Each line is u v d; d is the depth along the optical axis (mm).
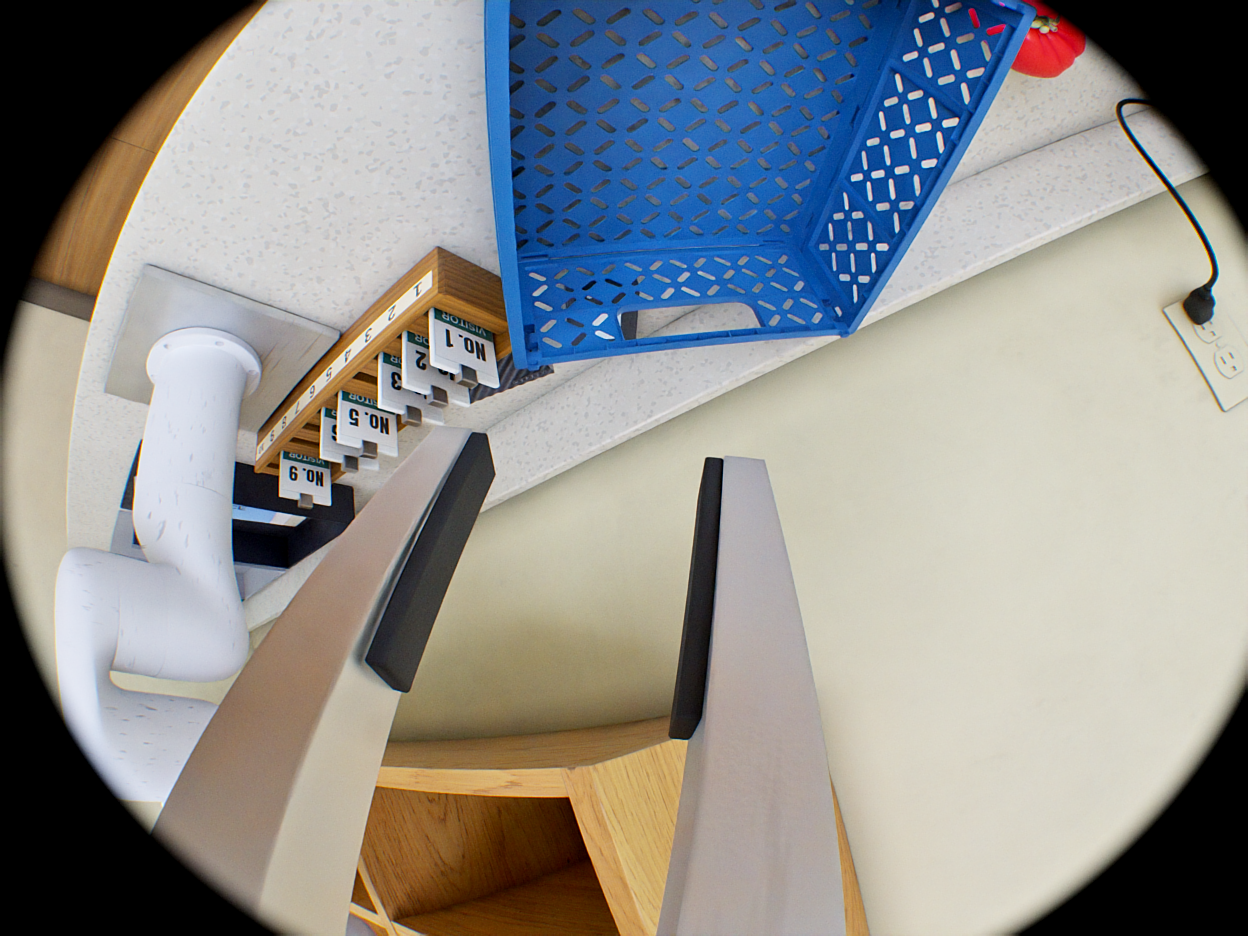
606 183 391
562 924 308
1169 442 323
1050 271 408
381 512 54
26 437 770
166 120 697
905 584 436
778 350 505
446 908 346
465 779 279
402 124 292
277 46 194
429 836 397
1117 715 296
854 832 389
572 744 374
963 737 369
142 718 226
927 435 454
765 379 555
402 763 342
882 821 379
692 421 591
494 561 705
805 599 482
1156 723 269
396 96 269
